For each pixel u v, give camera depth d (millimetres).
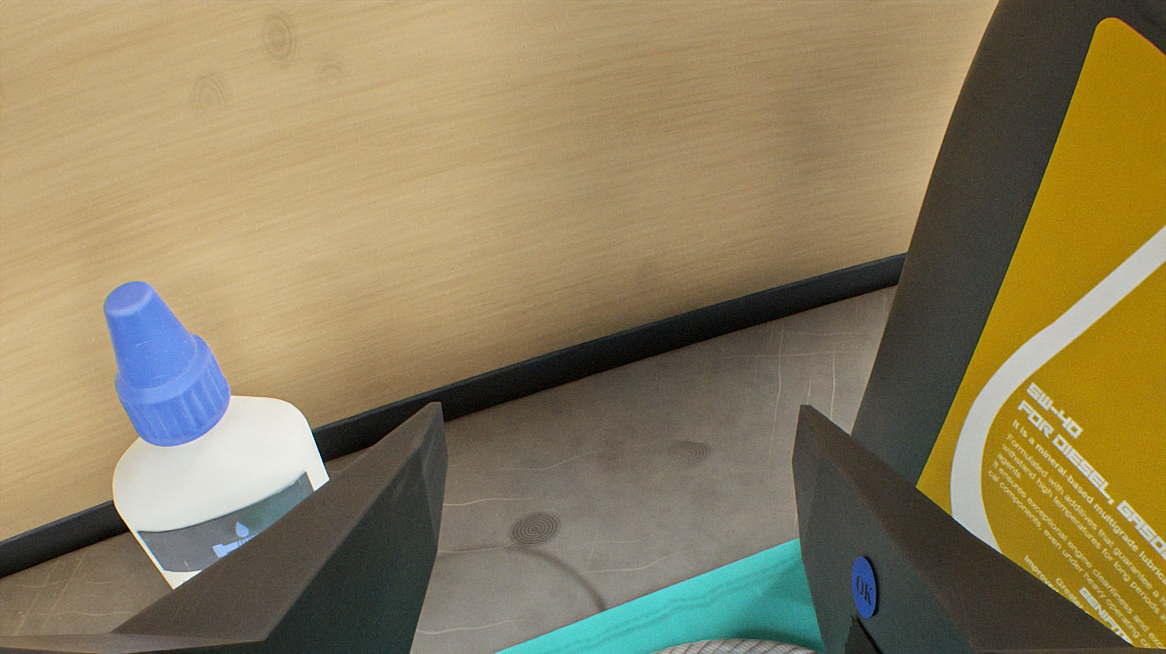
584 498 256
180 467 169
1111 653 65
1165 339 106
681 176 253
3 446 226
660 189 254
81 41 157
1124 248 107
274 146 196
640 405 276
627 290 282
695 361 287
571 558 244
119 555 248
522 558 244
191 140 186
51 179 177
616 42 210
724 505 253
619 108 226
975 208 129
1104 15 92
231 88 181
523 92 212
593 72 215
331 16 177
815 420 117
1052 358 128
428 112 206
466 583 240
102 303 208
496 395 297
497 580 240
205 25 167
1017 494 148
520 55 203
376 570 102
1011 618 77
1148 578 126
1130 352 113
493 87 208
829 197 283
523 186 235
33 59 155
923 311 152
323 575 88
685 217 266
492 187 231
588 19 202
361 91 195
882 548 92
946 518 93
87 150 176
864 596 98
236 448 173
